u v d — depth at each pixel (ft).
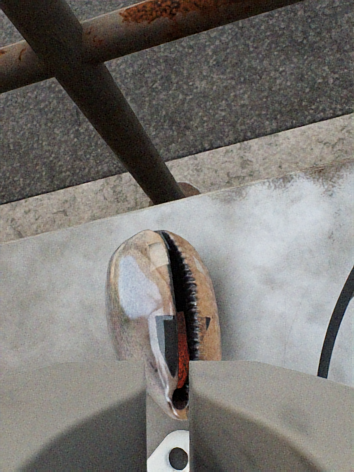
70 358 0.787
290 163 2.751
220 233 0.786
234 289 0.756
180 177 2.889
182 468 0.701
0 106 3.373
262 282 0.748
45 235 0.862
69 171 3.091
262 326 0.730
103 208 2.952
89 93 1.657
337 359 0.693
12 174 3.189
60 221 2.997
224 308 0.751
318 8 2.997
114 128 1.864
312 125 2.784
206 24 1.467
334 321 0.628
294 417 0.165
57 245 0.850
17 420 0.164
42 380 0.230
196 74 3.071
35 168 3.159
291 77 2.909
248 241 0.772
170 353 0.623
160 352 0.620
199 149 2.921
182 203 0.817
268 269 0.752
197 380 0.227
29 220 3.052
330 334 0.628
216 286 0.764
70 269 0.832
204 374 0.241
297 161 2.745
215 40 3.109
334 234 0.743
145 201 2.899
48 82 3.333
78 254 0.836
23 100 3.340
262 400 0.188
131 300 0.637
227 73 3.020
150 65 3.173
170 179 2.420
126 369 0.255
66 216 2.997
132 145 1.999
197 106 3.005
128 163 2.123
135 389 0.207
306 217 0.761
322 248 0.741
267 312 0.734
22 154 3.215
